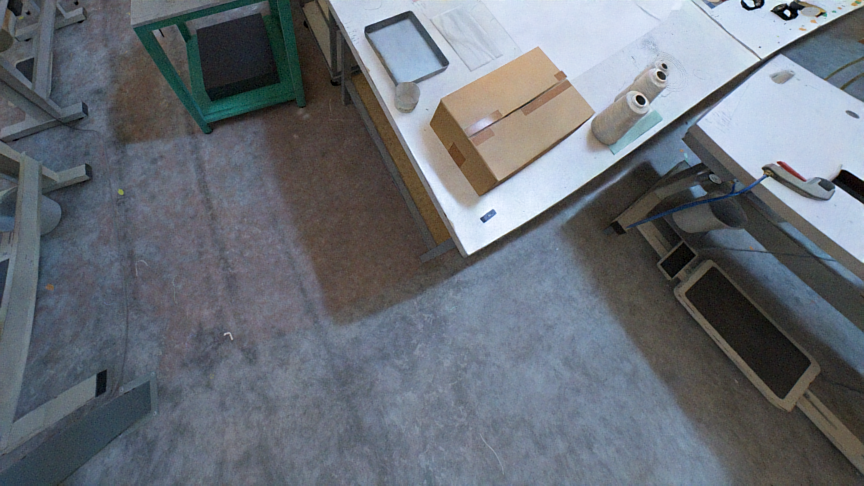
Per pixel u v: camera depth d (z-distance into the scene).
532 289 1.306
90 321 1.192
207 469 0.991
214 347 1.170
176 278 1.307
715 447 1.057
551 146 0.796
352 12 1.144
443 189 0.835
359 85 1.601
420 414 1.071
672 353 1.174
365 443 1.027
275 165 1.624
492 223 0.784
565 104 0.823
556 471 1.007
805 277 1.135
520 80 0.862
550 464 1.014
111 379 1.100
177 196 1.512
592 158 0.871
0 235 1.348
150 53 1.182
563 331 1.212
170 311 1.231
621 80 1.010
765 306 1.266
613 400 1.099
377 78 1.011
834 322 1.255
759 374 1.076
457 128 0.806
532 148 0.761
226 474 0.986
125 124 1.701
